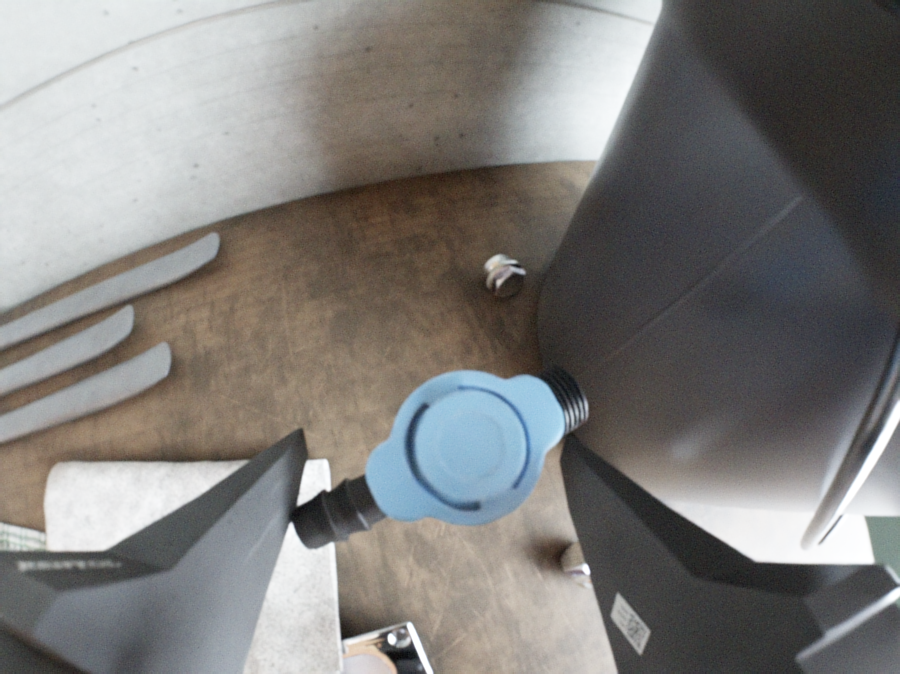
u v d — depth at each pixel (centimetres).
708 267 8.6
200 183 20.8
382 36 16.5
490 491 7.2
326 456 20.1
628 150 11.3
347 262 24.6
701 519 21.5
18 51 7.2
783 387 7.6
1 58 6.9
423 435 7.5
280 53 15.2
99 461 17.3
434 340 23.5
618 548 7.1
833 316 5.5
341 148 23.4
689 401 11.5
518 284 24.2
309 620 15.4
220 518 5.9
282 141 20.9
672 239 9.7
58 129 11.7
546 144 29.5
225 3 11.3
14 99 8.7
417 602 17.9
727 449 10.9
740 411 9.5
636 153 10.7
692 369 10.7
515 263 23.4
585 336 17.0
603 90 24.6
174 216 22.2
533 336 24.6
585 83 23.6
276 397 20.8
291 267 23.9
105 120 13.2
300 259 24.2
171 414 19.3
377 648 15.5
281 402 20.7
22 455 15.9
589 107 26.2
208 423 19.6
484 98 23.1
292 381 21.3
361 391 21.7
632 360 13.7
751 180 6.4
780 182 5.6
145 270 21.4
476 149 27.9
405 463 7.5
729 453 11.0
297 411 20.7
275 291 23.1
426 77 20.2
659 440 14.4
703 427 11.4
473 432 7.6
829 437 6.8
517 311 25.1
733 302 8.2
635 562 6.5
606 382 16.2
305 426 20.5
